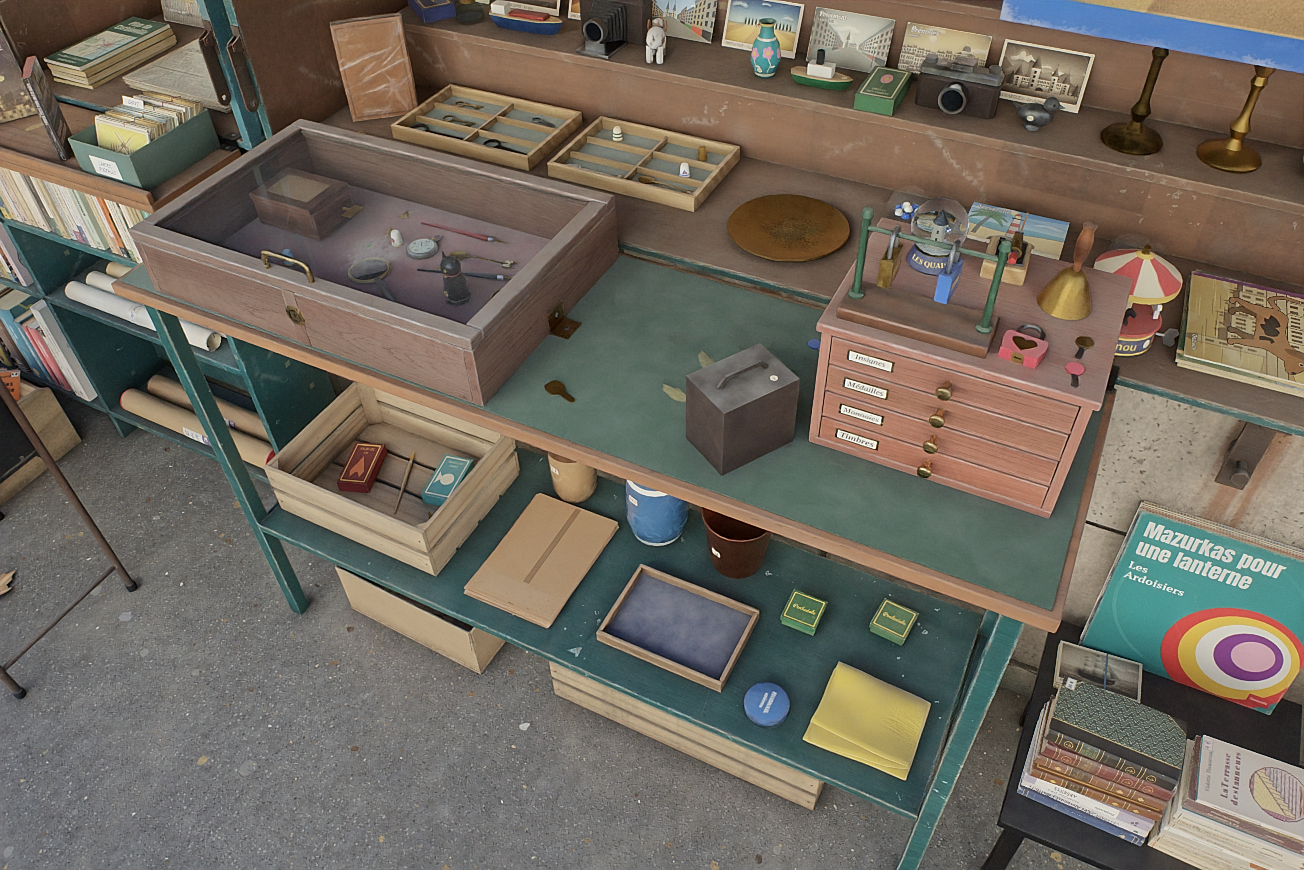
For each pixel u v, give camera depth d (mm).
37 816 1823
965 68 1494
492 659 2056
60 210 1957
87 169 1745
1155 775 1355
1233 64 1420
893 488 1172
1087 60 1508
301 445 1929
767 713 1581
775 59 1621
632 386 1315
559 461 1858
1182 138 1477
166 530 2332
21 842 1787
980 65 1578
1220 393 1256
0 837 1794
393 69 1804
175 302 1482
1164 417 1419
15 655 1972
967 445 1116
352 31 1738
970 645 1690
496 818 1809
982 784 1831
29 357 2539
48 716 1977
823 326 1094
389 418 2095
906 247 1198
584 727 1939
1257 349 1284
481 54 1839
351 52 1763
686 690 1642
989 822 1779
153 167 1710
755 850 1755
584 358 1359
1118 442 1484
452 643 2004
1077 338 1063
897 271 1075
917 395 1103
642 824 1795
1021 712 1936
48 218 2008
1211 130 1493
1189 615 1566
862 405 1151
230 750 1917
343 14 1822
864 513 1145
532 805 1826
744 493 1172
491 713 1966
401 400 2026
